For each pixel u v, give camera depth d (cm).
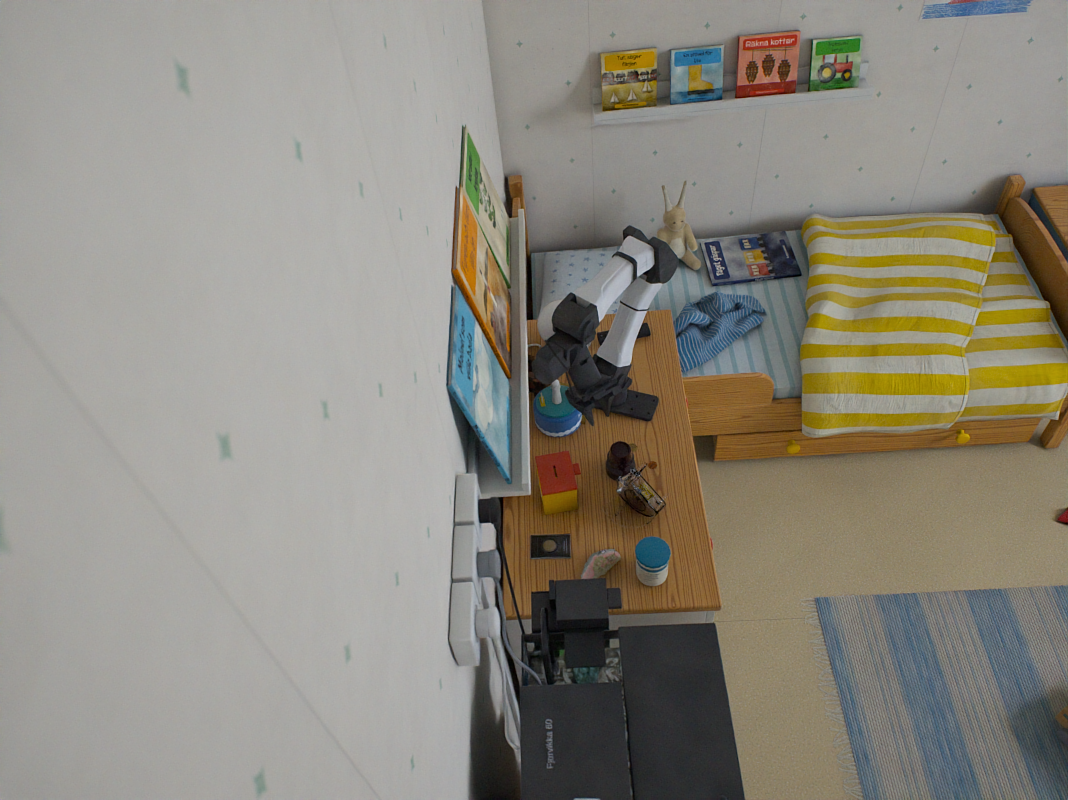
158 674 37.8
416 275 107.6
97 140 35.7
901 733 224.5
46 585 30.4
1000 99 265.4
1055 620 239.1
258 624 49.4
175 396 41.0
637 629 136.3
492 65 255.0
